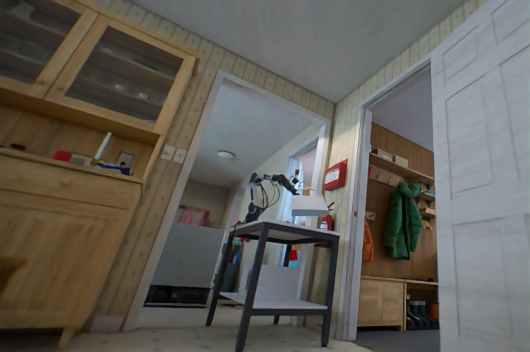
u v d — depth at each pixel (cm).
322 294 229.1
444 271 136.5
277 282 195.4
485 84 146.1
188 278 281.8
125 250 177.2
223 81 255.0
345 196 246.9
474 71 155.0
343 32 230.9
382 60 256.7
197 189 676.7
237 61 262.6
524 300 100.7
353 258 216.2
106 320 163.1
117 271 172.2
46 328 149.0
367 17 215.8
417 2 200.9
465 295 123.0
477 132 141.7
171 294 304.0
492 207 122.3
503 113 130.3
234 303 341.2
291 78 291.2
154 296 268.8
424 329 269.0
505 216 115.8
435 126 172.7
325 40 240.3
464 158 144.8
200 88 234.3
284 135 414.2
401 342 203.8
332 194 267.4
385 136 366.1
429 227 369.5
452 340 122.5
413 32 225.3
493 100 137.7
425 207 377.3
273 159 473.2
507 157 122.3
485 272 117.4
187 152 214.8
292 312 164.5
